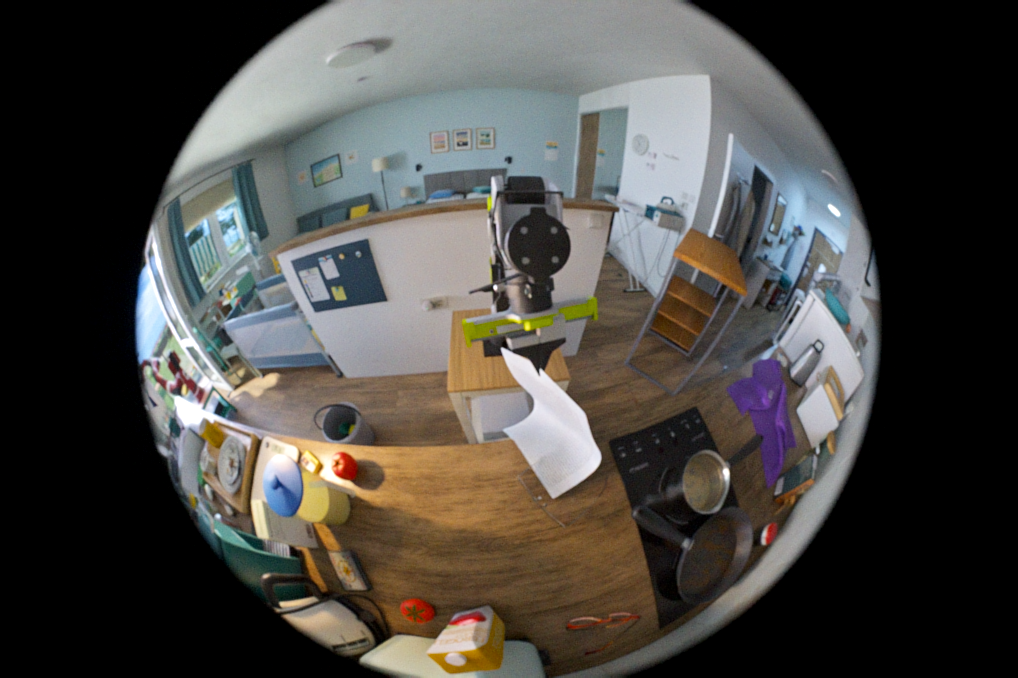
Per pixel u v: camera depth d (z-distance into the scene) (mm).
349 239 901
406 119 2642
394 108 2425
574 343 1678
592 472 380
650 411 471
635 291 2476
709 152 1111
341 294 1078
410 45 777
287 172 2437
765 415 379
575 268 1240
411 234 966
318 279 980
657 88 1192
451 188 3695
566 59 1265
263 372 1465
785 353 552
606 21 401
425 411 1406
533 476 382
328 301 1085
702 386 506
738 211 1268
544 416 489
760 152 921
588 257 1202
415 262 1066
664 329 1901
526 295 273
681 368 1630
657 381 1525
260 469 259
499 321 298
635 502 315
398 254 1018
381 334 1329
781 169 950
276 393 1329
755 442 263
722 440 373
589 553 255
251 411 1117
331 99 1312
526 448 412
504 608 174
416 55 1009
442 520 309
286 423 1154
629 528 280
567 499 343
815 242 1289
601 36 643
